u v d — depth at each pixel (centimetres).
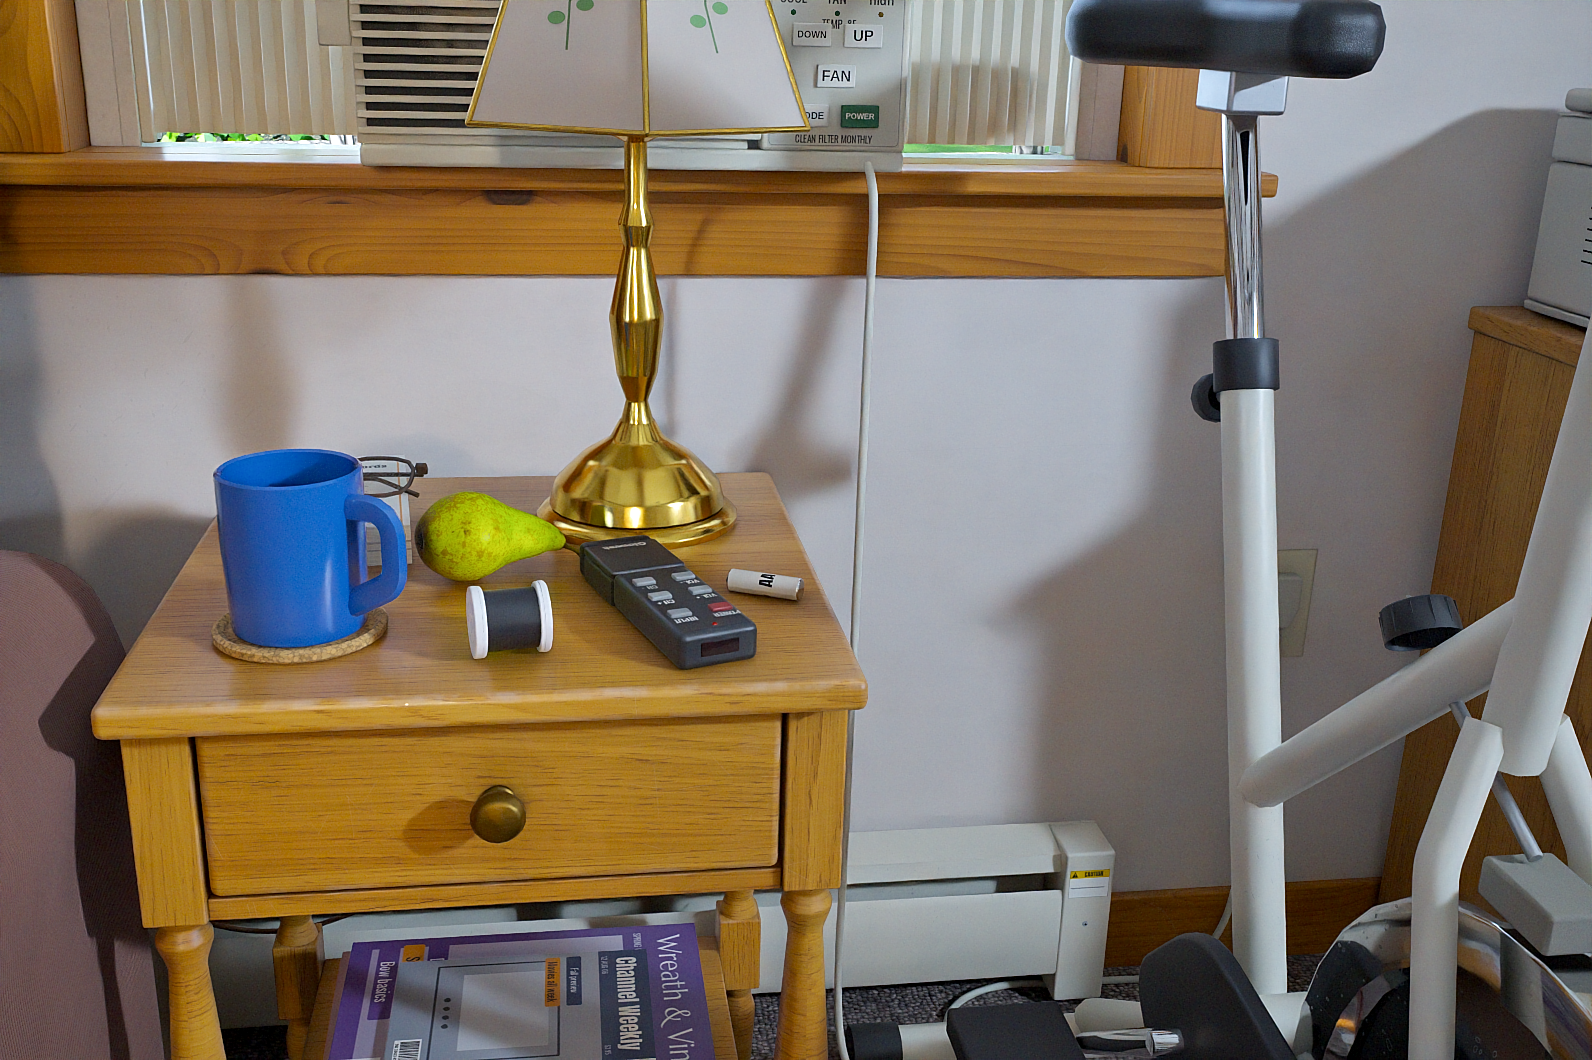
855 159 122.5
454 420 135.0
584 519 108.4
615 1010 115.0
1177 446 145.9
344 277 129.8
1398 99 138.3
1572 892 77.7
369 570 102.3
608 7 94.5
